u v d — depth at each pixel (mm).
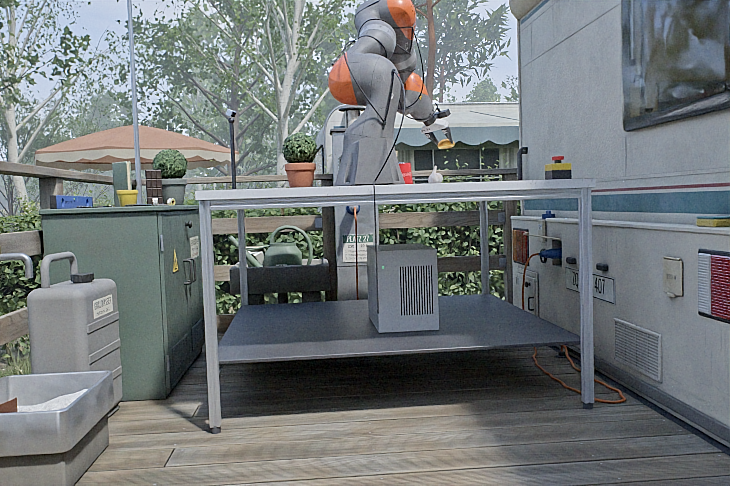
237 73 28598
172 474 1826
